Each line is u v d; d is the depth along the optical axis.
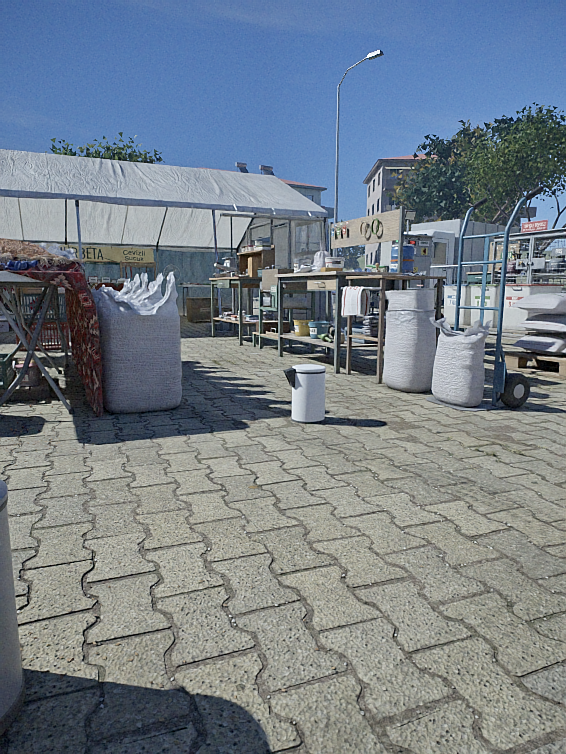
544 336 4.297
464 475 1.921
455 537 1.440
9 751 0.770
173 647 0.997
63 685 0.897
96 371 2.683
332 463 2.045
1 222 10.627
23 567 1.282
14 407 2.968
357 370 4.373
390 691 0.889
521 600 1.149
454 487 1.804
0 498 0.781
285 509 1.622
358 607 1.123
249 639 1.017
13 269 2.601
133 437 2.387
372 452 2.184
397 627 1.060
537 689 0.893
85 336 2.868
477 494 1.736
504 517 1.567
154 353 2.814
